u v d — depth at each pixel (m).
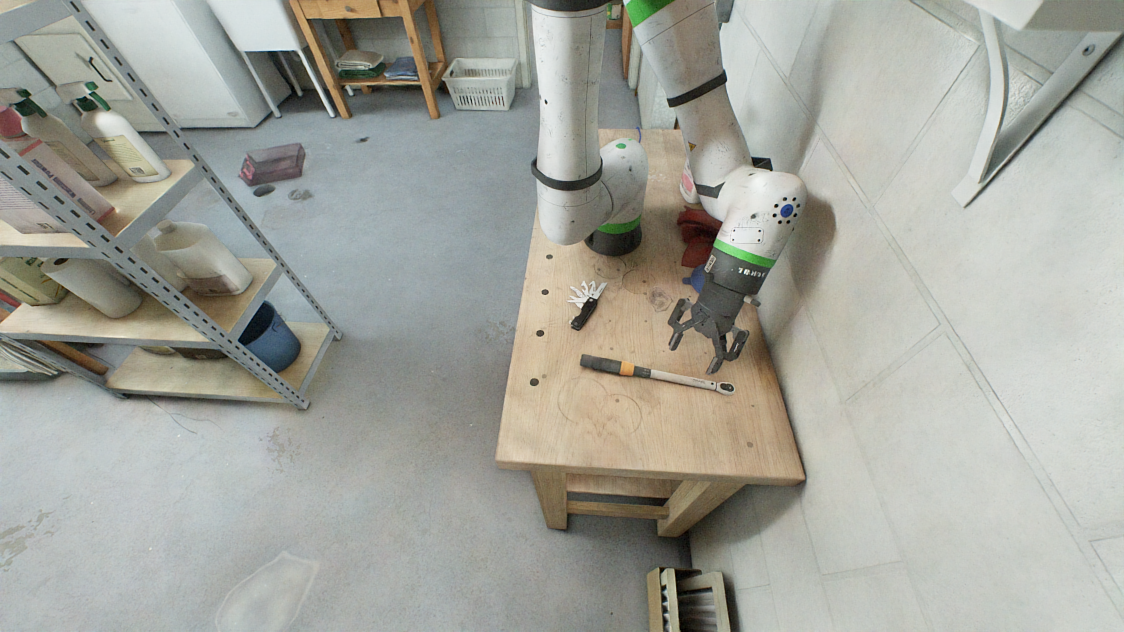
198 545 1.396
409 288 2.127
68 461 1.595
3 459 1.606
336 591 1.303
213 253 1.298
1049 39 0.331
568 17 0.508
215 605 1.286
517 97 3.488
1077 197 0.309
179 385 1.686
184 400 1.753
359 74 3.202
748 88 0.992
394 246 2.336
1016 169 0.356
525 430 0.737
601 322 0.885
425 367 1.823
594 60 0.563
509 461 0.704
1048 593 0.317
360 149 3.027
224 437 1.642
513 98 3.478
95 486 1.531
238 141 3.169
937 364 0.432
